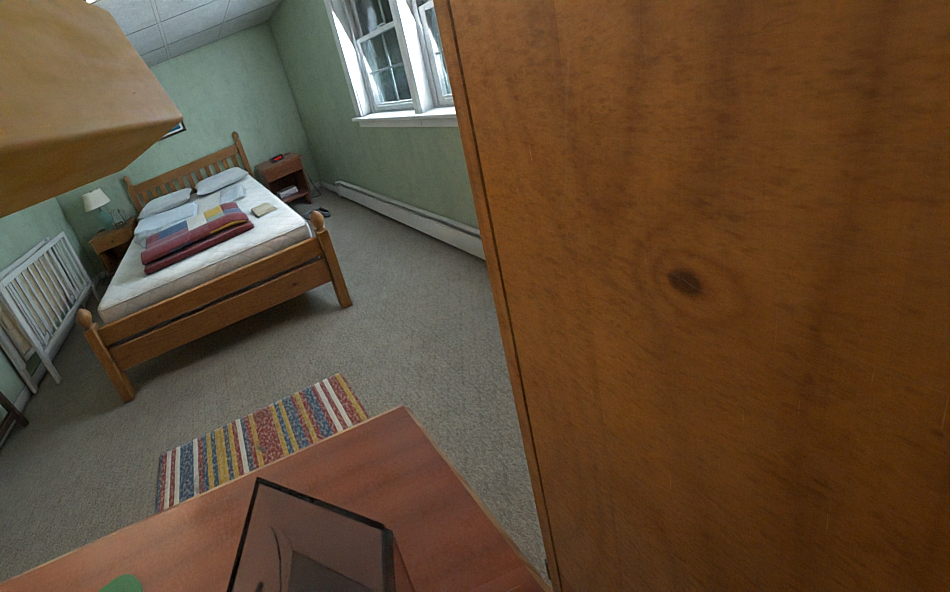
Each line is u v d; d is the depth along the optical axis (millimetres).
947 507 149
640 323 242
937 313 133
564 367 325
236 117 3483
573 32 212
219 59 3339
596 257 254
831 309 158
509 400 1048
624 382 272
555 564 489
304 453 255
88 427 1634
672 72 177
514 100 267
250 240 1700
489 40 267
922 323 137
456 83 317
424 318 1476
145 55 2783
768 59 148
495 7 252
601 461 328
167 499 1160
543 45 231
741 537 234
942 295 131
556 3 214
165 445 1372
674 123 184
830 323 160
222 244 1786
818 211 151
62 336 2609
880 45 124
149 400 1648
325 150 3242
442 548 182
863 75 129
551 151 255
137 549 237
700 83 169
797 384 179
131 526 254
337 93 2526
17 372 2053
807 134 146
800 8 136
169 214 2748
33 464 1546
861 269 146
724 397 212
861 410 161
